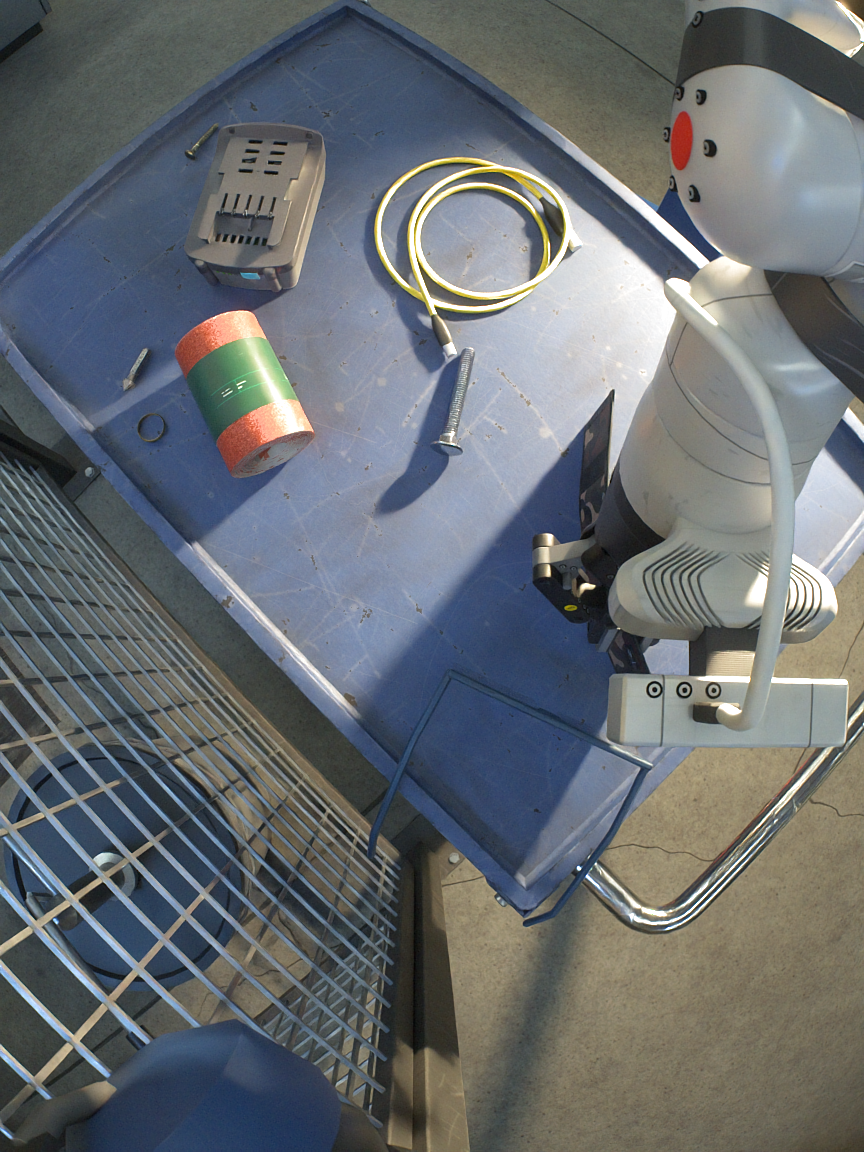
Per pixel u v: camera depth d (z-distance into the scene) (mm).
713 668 289
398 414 566
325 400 567
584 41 1377
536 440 564
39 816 436
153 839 539
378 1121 430
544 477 562
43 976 1252
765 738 281
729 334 242
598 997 1250
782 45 150
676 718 283
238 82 587
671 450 293
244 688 1289
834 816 1269
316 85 587
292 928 1261
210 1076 149
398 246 575
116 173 578
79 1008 1248
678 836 1270
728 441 268
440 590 557
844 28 154
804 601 297
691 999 1248
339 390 567
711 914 1259
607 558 387
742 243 189
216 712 1286
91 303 573
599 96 1365
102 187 579
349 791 1277
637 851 1268
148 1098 142
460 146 581
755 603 295
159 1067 153
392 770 535
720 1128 1223
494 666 554
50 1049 1240
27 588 1301
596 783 548
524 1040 1245
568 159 573
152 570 1302
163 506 562
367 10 579
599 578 406
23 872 918
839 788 1273
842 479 562
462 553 559
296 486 563
